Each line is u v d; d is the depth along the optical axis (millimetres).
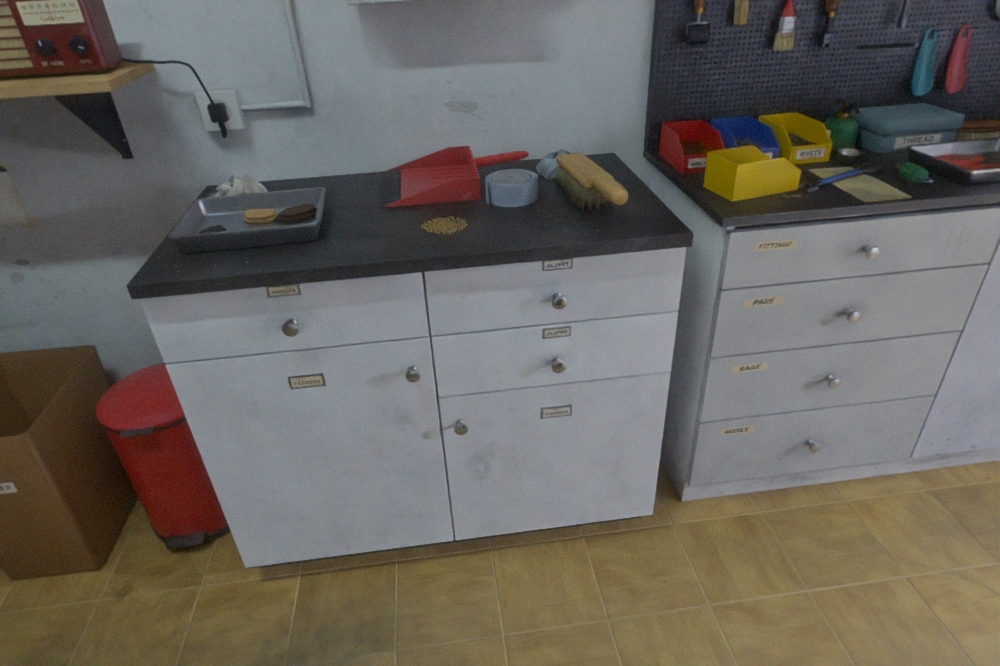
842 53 1522
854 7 1468
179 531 1629
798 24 1472
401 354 1236
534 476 1456
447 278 1162
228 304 1134
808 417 1521
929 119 1464
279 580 1558
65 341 1691
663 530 1638
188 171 1501
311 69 1419
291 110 1459
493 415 1346
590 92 1523
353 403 1283
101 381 1651
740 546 1585
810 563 1535
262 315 1154
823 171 1399
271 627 1451
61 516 1483
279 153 1506
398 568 1573
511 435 1382
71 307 1643
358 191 1425
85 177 1479
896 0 1472
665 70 1489
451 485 1438
